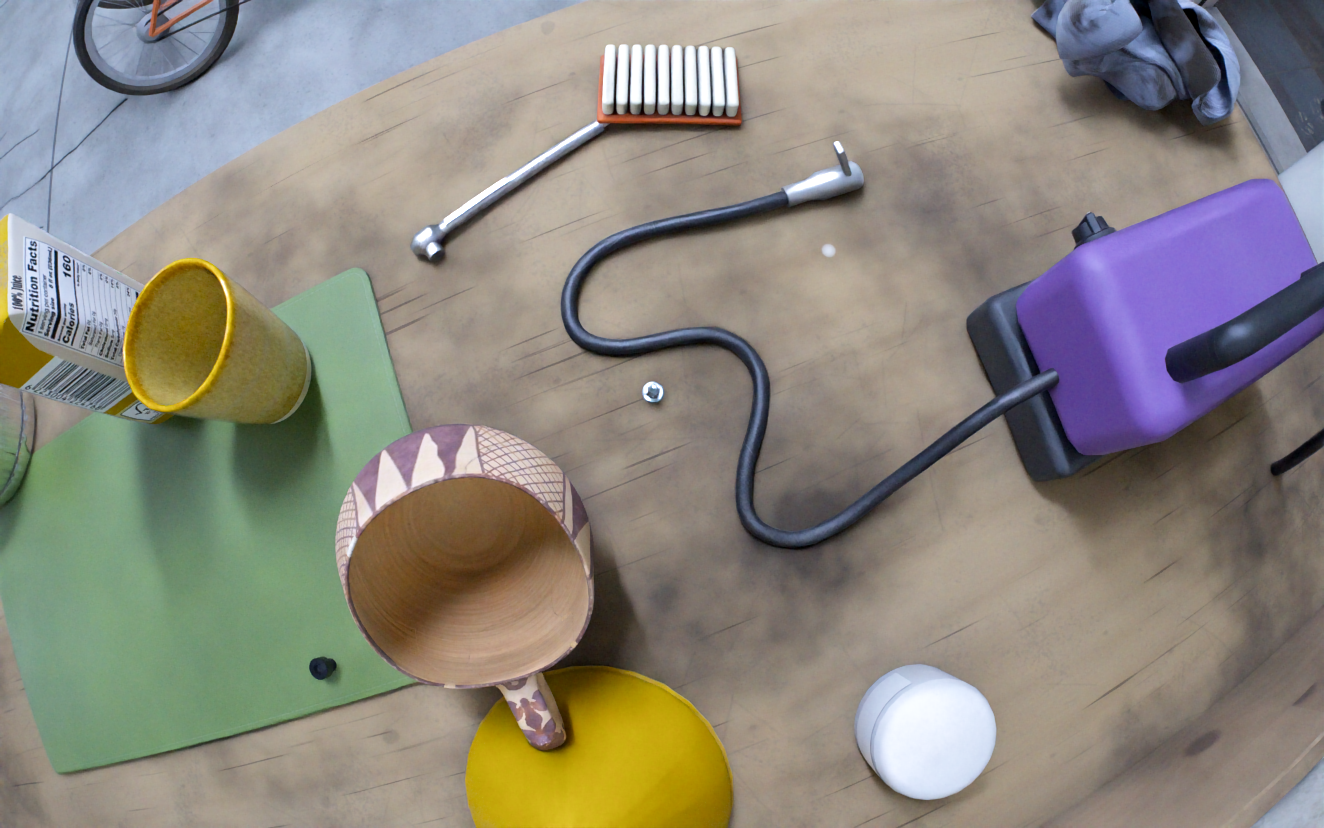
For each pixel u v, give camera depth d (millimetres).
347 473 396
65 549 381
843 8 457
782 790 372
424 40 1459
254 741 369
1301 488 402
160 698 367
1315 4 1606
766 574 393
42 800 346
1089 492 402
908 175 434
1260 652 382
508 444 303
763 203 417
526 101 441
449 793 369
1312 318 284
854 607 390
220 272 303
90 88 1470
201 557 385
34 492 388
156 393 308
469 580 374
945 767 316
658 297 419
